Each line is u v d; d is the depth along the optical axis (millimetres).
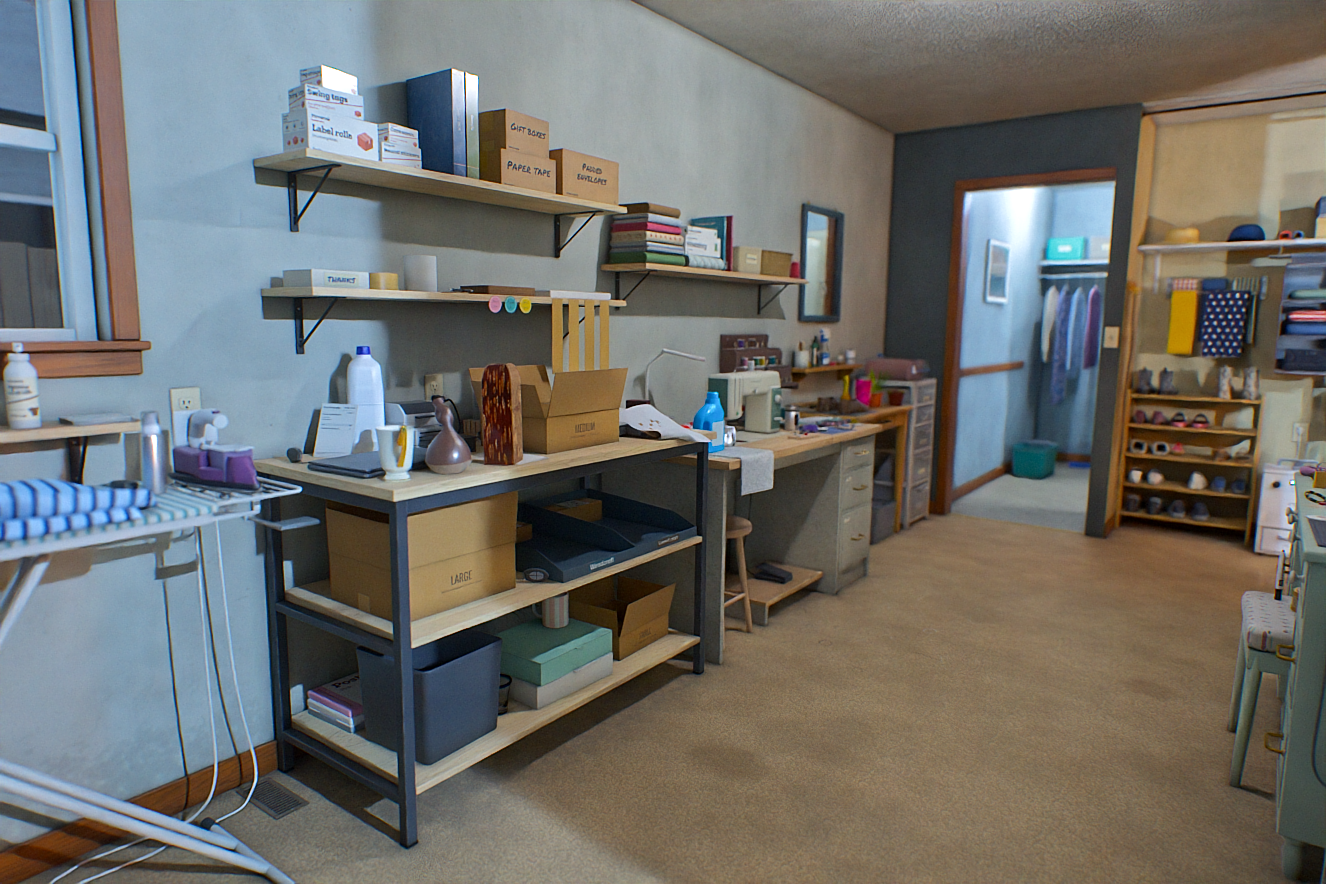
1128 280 4715
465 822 2044
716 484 2926
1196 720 2620
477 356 2721
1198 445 5072
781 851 1946
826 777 2266
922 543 4706
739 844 1970
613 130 3156
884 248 5385
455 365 2652
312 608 2134
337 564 2128
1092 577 4104
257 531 2176
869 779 2258
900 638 3277
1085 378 7434
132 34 1839
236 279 2072
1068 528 5096
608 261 3163
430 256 2324
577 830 2017
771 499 3930
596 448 2413
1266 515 4511
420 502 1879
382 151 2199
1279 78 4055
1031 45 3621
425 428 2335
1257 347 4847
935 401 5363
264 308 2136
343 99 2070
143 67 1863
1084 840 2001
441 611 2077
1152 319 5146
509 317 2818
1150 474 4987
